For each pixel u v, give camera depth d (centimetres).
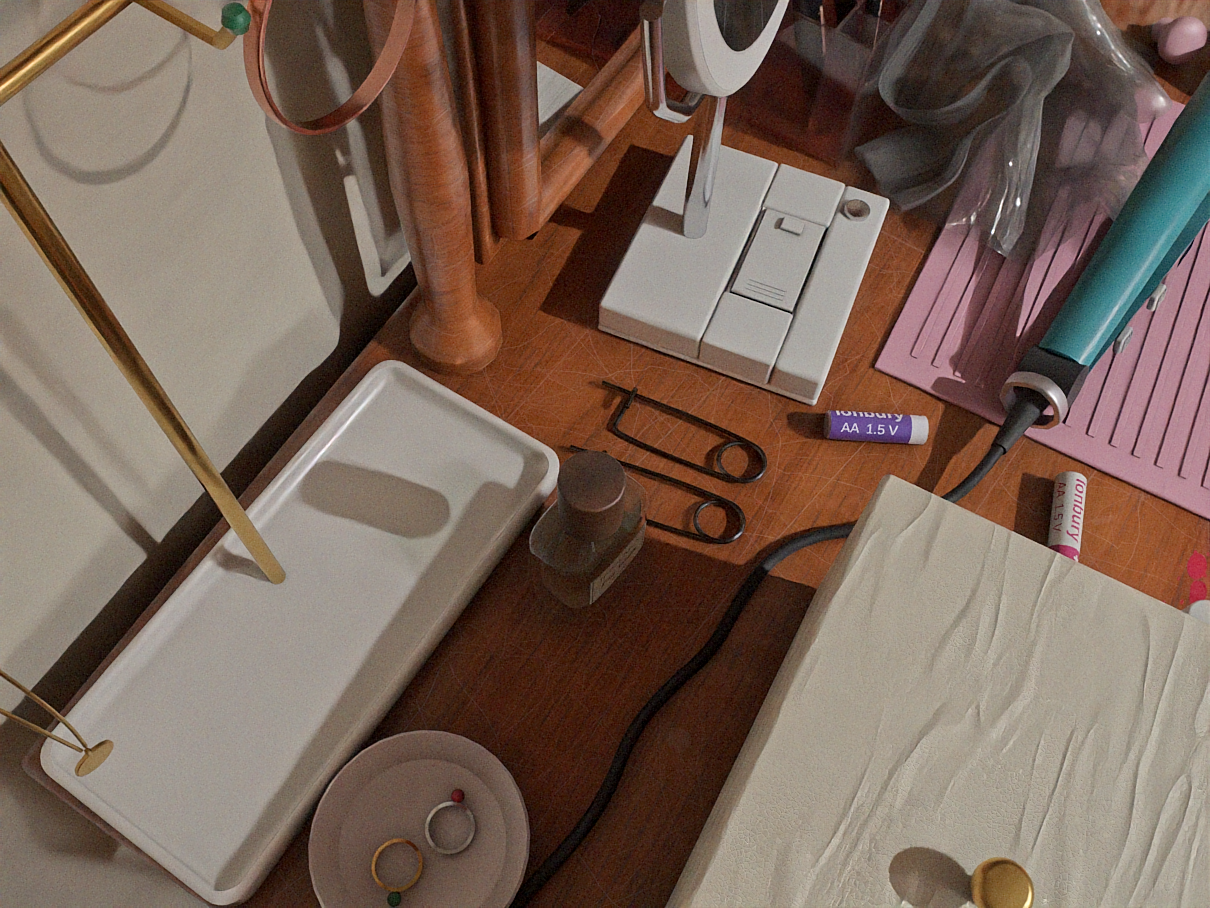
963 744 32.9
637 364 53.6
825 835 31.5
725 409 52.5
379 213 53.1
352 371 53.0
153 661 44.9
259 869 40.3
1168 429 52.1
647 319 52.1
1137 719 33.4
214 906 41.2
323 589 46.7
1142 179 53.5
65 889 56.9
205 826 41.8
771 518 49.7
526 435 49.7
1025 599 35.2
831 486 50.5
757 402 52.7
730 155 57.4
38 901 54.8
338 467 49.6
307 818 41.9
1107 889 30.9
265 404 52.0
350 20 43.5
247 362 48.8
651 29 32.1
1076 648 34.5
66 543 43.1
